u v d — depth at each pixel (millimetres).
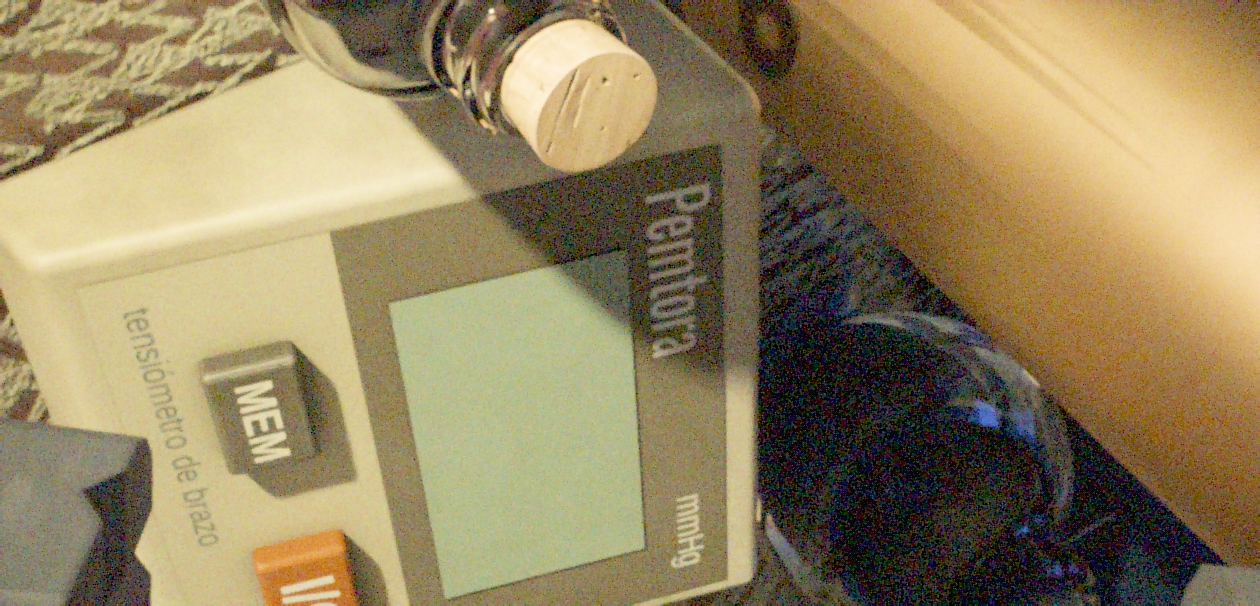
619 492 348
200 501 319
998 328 300
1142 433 275
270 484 321
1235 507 262
